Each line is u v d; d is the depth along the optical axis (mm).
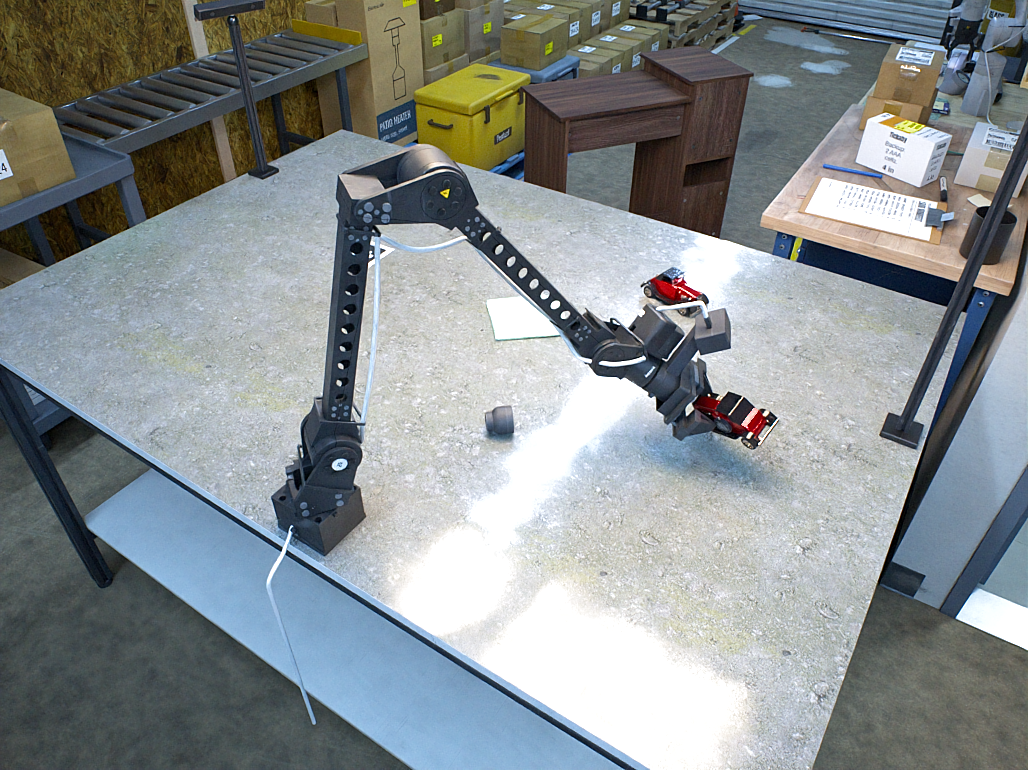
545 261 1728
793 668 962
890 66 2099
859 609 1029
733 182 4123
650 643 990
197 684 1893
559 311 1055
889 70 2106
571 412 1336
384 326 1531
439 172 835
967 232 1652
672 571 1077
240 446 1267
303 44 3510
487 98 3650
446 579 1066
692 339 1142
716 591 1052
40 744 1768
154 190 3468
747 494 1190
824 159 2069
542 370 1425
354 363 971
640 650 982
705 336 1112
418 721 1591
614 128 3035
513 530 1134
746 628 1007
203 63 3332
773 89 5283
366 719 1593
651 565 1085
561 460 1246
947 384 1812
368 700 1626
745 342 1495
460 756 1535
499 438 1285
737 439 1285
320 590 1840
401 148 2214
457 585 1058
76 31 2929
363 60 3707
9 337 1499
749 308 1587
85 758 1745
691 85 3027
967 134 2223
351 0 3552
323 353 1462
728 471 1228
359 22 3598
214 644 1979
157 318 1550
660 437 1288
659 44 5207
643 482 1209
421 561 1089
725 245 1788
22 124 2041
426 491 1192
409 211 848
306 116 4091
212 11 1779
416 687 1649
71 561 2178
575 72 4268
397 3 3703
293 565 1896
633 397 1367
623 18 5301
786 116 4887
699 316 1160
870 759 1753
